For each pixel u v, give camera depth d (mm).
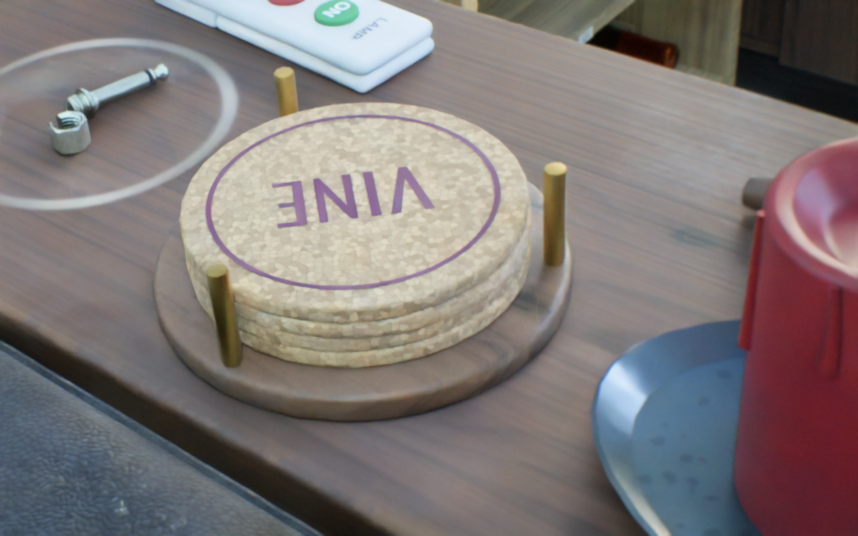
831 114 1671
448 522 356
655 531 331
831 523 315
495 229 394
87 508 324
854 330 284
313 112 448
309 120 445
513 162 416
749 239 422
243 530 316
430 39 518
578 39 1330
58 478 332
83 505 325
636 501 341
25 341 438
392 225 401
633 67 498
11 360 376
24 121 519
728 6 1549
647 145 463
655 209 438
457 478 367
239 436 387
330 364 389
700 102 477
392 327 380
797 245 289
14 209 479
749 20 1645
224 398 399
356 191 415
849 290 280
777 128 461
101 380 418
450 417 383
